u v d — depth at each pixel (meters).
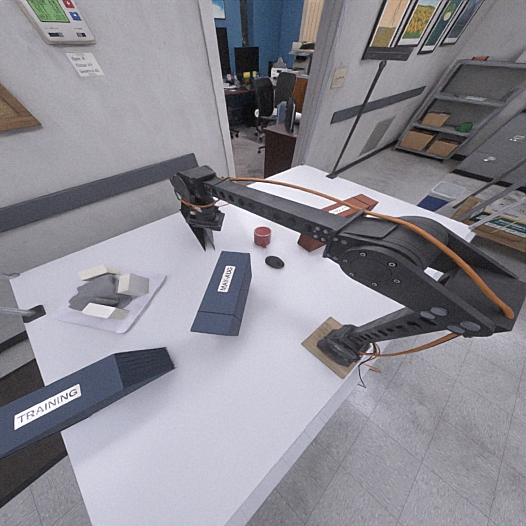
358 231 0.162
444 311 0.136
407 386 1.091
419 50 1.713
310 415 0.471
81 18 0.510
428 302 0.142
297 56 3.086
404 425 0.983
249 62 3.098
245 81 3.261
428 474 0.875
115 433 0.445
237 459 0.421
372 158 3.040
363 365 0.545
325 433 0.959
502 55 2.147
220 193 0.312
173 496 0.387
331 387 0.508
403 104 2.390
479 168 2.511
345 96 1.521
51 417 0.299
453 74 2.441
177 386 0.505
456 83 2.488
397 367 1.152
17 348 1.191
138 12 0.577
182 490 0.392
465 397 1.062
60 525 0.772
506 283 0.146
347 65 1.289
